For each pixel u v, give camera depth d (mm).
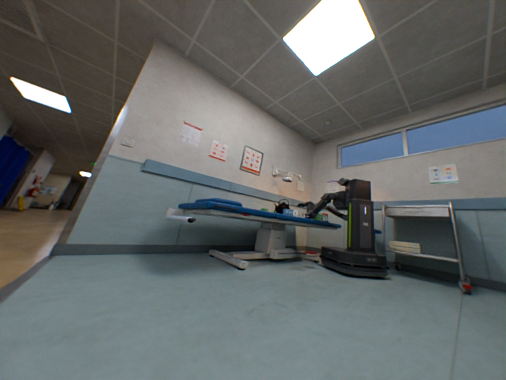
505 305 1087
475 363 512
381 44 1563
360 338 576
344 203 1713
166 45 1779
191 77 1920
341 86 2056
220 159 2031
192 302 702
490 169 1696
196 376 375
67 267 949
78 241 1218
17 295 619
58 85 2552
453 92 1979
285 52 1726
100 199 1318
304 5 1350
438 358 517
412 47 1563
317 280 1204
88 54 1982
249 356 447
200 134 1908
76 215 1225
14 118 3726
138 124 1538
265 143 2562
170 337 487
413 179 2118
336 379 405
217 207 1132
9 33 1830
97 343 438
